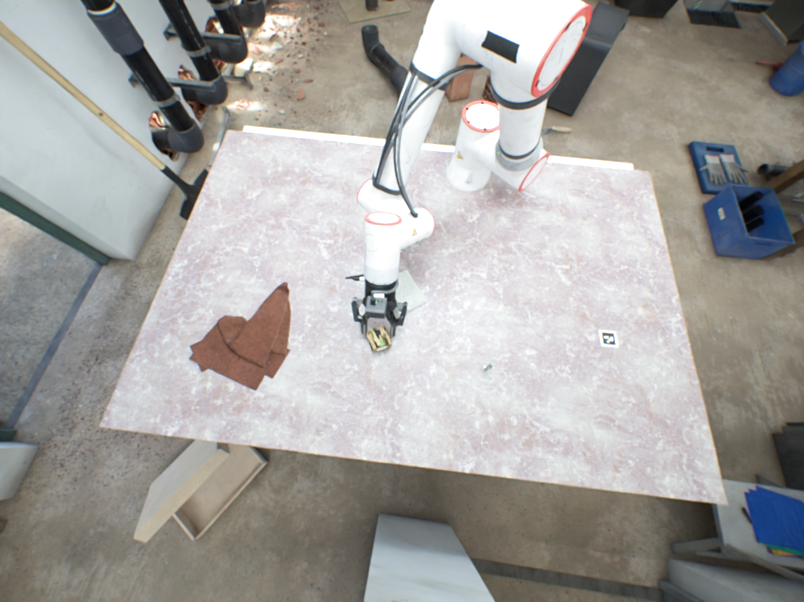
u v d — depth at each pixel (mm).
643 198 1046
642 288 923
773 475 1450
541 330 870
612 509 1389
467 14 480
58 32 1309
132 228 1764
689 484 736
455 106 2316
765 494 1205
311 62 2471
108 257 1785
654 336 869
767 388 1597
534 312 889
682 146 2208
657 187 2067
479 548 1328
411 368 825
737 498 1204
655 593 1281
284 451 1451
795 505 1181
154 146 1834
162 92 1555
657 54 2586
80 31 1387
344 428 768
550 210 1021
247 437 757
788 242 1700
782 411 1556
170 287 897
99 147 1531
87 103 1253
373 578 775
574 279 930
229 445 1454
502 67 494
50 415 1490
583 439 768
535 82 475
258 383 801
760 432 1518
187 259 932
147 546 1310
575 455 755
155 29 1743
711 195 2051
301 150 1097
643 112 2328
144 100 1733
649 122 2290
